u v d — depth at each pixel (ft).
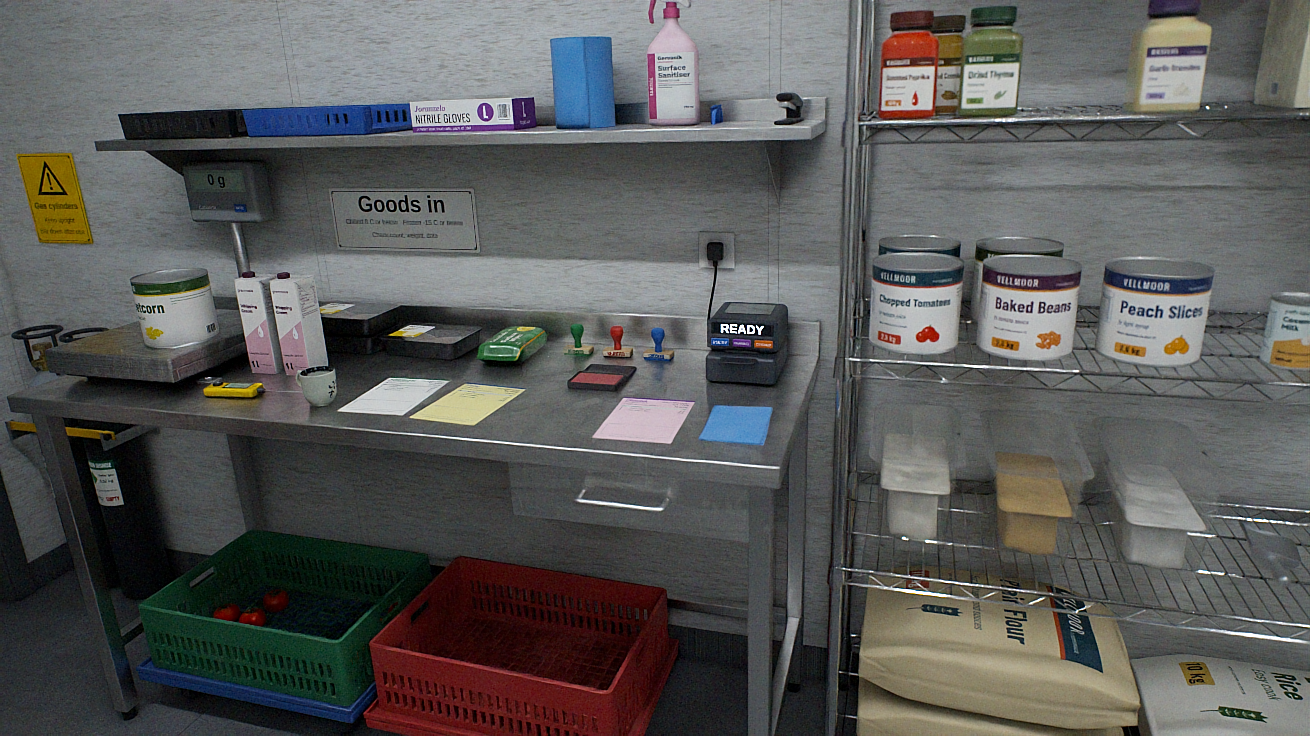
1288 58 4.258
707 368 5.826
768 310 5.951
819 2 5.662
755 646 5.056
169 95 7.368
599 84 5.719
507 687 5.995
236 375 6.397
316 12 6.730
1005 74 4.311
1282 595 5.974
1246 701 5.495
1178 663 5.949
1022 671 5.307
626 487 4.967
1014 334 4.670
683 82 5.559
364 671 6.686
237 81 7.130
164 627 6.882
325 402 5.672
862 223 5.930
